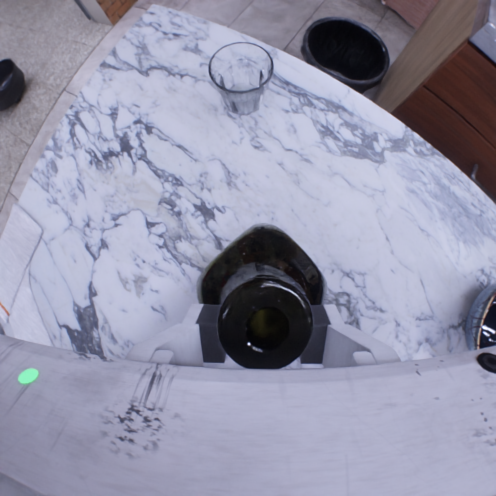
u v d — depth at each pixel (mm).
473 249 284
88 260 298
